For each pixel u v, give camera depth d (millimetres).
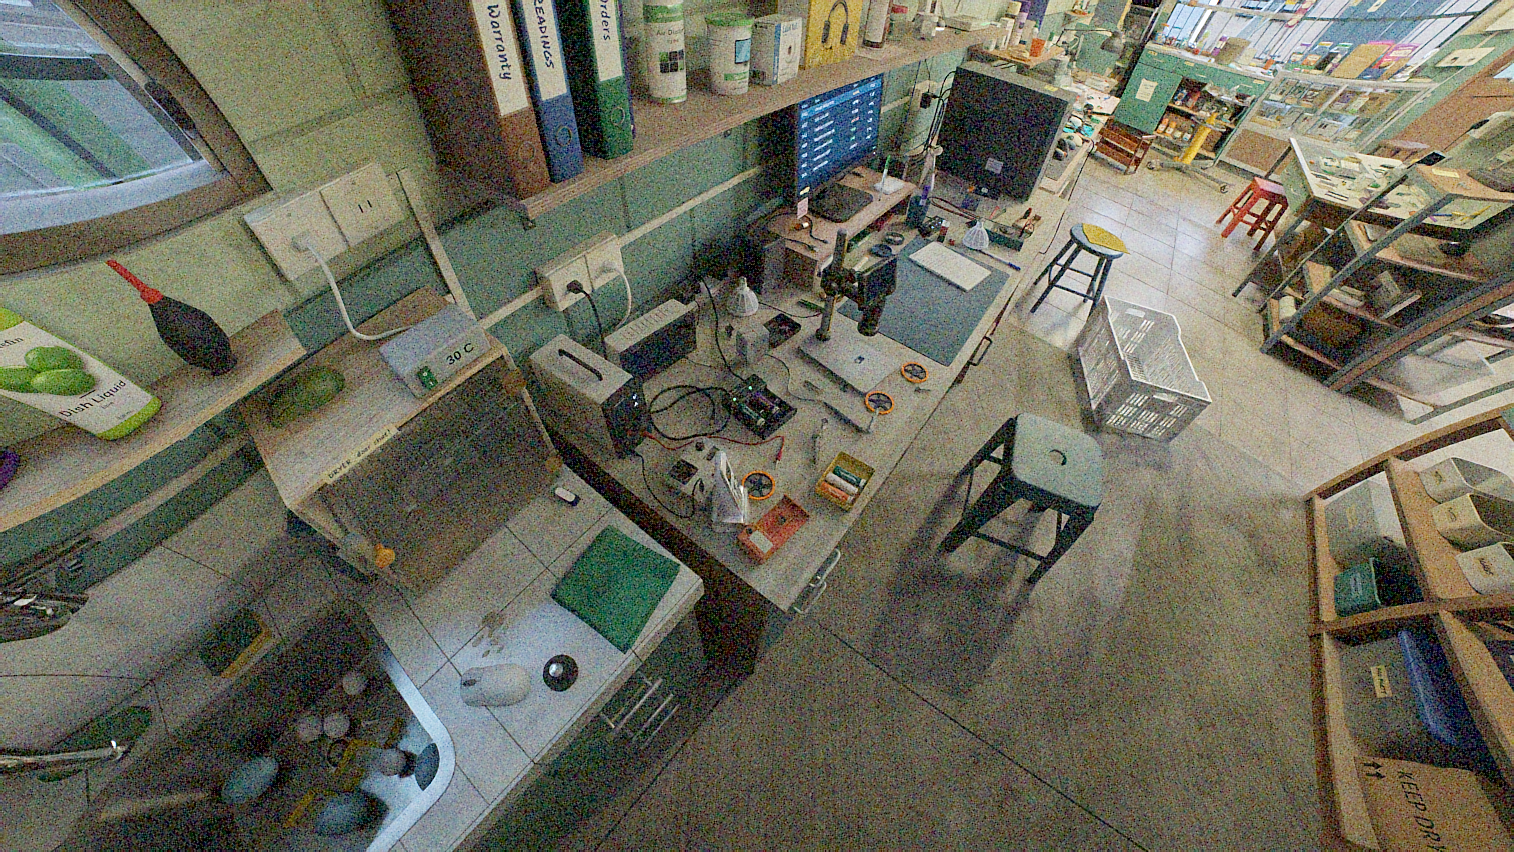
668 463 971
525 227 812
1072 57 3307
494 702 623
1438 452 1989
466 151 556
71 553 435
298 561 735
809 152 1178
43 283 376
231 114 415
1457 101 3494
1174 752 1233
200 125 411
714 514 856
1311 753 1211
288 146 472
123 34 356
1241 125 4029
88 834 496
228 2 376
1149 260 2960
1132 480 1854
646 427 978
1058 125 1475
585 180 586
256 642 632
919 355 1178
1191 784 1176
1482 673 1030
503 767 582
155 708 577
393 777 669
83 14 355
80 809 511
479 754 589
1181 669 1386
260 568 678
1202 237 3275
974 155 1732
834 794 1214
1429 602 1165
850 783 1231
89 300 399
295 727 696
